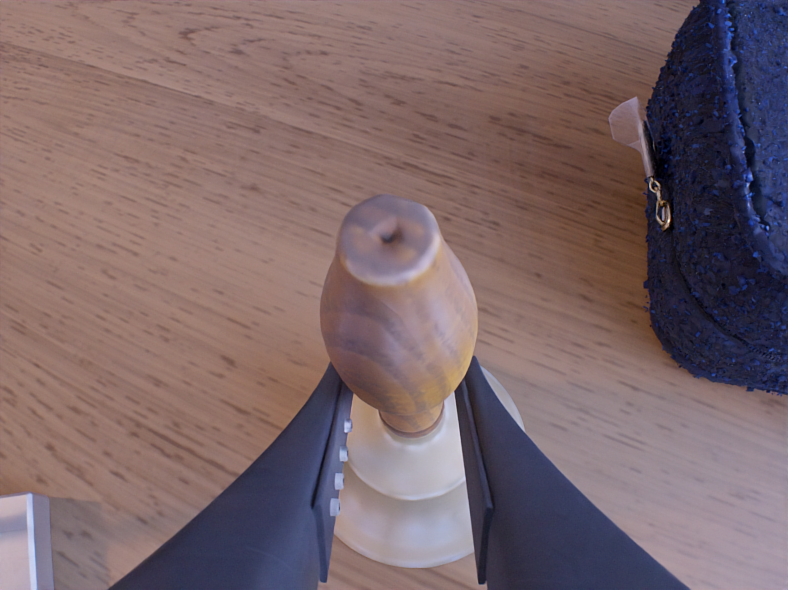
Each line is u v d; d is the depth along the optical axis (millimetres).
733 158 166
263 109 290
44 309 249
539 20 308
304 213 262
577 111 279
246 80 299
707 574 191
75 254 261
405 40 305
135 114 295
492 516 79
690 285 189
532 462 88
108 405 229
